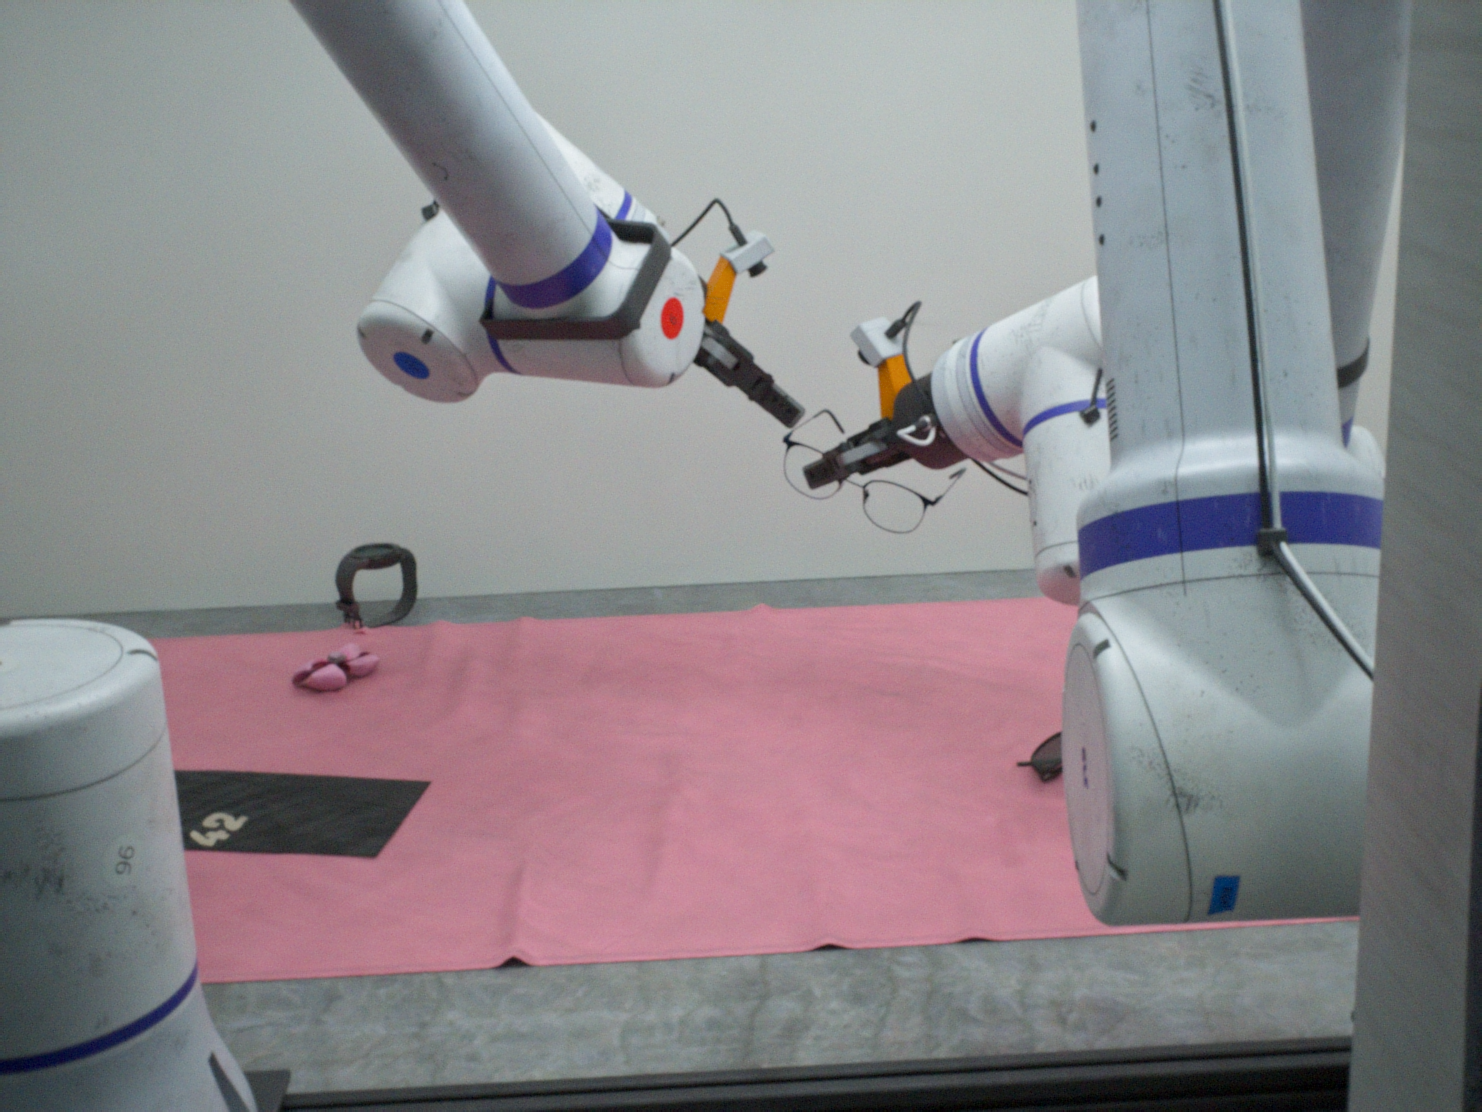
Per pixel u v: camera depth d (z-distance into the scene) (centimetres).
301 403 202.8
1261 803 94.3
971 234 200.7
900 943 134.4
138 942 97.3
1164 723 94.7
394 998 130.0
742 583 210.1
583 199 135.7
